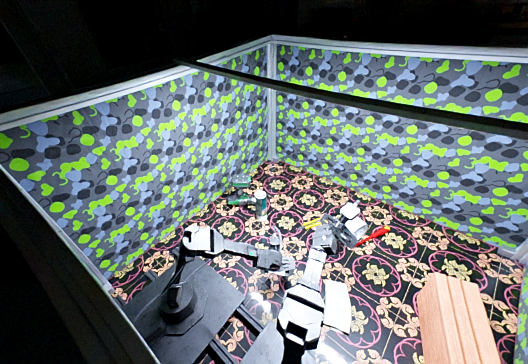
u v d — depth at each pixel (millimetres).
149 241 1294
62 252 349
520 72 900
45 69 1988
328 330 990
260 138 1684
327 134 1468
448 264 1179
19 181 813
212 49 2862
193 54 2710
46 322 1873
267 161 1859
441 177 1212
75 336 270
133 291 1154
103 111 899
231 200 1484
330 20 4012
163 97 1041
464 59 931
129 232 1180
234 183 1356
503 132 492
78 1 1894
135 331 269
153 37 2333
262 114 1596
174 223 1377
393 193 1406
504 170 1061
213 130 1321
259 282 1142
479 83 970
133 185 1095
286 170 1762
